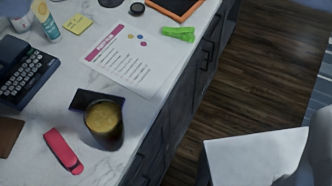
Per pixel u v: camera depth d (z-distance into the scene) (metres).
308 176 0.646
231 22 2.155
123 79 0.929
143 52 0.985
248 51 2.165
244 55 2.146
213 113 1.901
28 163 0.792
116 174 0.773
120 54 0.982
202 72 1.504
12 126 0.830
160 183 1.671
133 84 0.919
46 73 0.908
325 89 1.982
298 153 0.938
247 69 2.080
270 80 2.029
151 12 1.086
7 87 0.878
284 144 0.955
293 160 0.927
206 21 1.059
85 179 0.767
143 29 1.042
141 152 0.998
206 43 1.328
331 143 0.556
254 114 1.893
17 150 0.811
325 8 0.256
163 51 0.987
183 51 0.986
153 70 0.946
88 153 0.804
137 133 0.834
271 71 2.069
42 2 0.911
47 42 1.015
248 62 2.112
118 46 1.000
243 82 2.023
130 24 1.055
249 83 2.018
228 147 0.952
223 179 0.898
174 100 1.162
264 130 1.834
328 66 2.081
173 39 1.016
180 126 1.545
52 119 0.860
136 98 0.894
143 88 0.911
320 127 0.586
